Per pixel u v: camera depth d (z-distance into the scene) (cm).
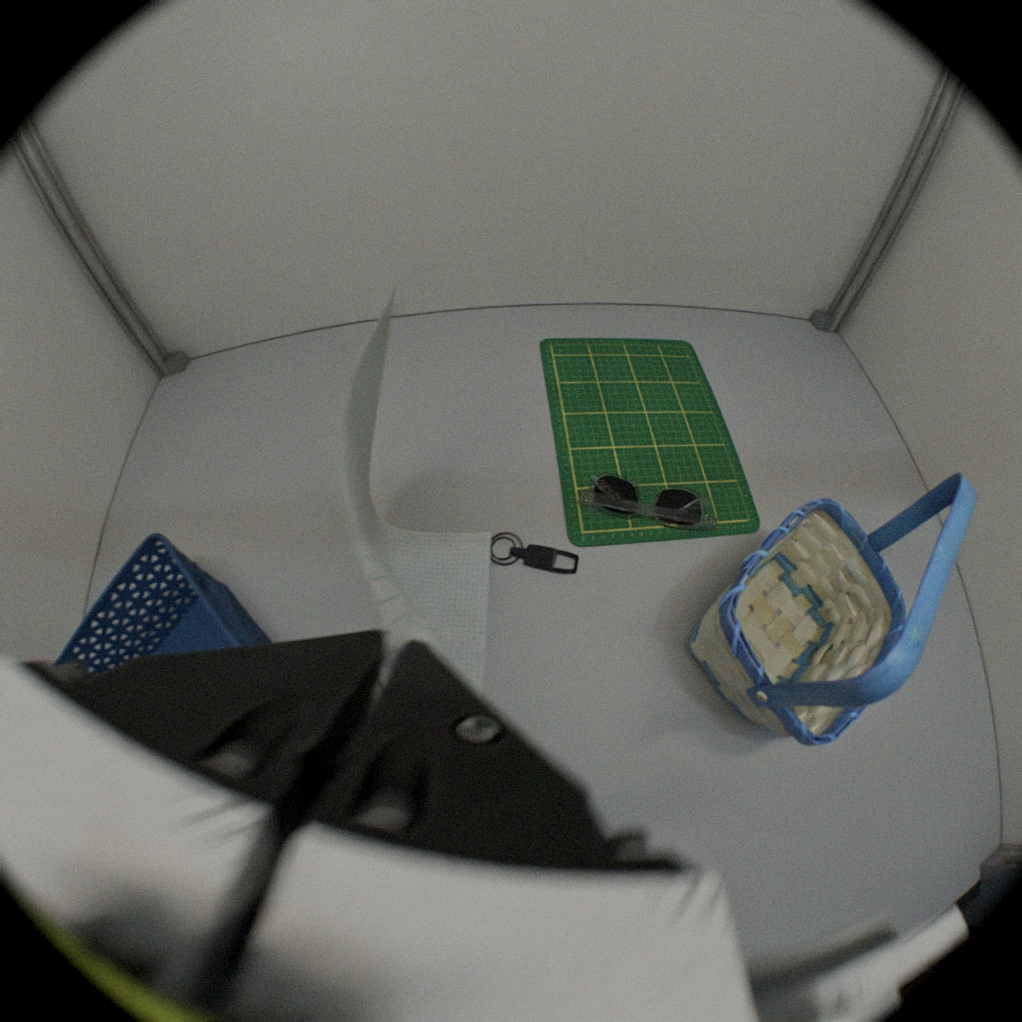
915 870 23.7
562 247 51.1
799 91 27.3
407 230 46.7
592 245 50.9
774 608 39.1
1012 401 28.5
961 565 39.5
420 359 54.6
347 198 41.1
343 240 46.3
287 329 57.4
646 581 41.1
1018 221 19.0
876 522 43.6
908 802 28.0
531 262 53.0
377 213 43.8
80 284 34.9
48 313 30.4
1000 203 20.4
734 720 34.7
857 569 32.0
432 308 58.6
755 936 24.1
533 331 56.9
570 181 42.3
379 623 21.4
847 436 49.7
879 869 25.0
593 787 32.6
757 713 28.8
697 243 50.0
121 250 36.8
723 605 28.1
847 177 36.3
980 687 32.4
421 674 7.7
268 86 26.0
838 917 23.3
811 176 37.7
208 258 43.2
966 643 35.4
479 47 26.7
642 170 40.6
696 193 43.0
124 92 19.2
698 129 34.8
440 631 38.6
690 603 40.0
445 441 48.5
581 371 53.0
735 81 28.3
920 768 29.5
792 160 36.2
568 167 40.6
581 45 26.7
